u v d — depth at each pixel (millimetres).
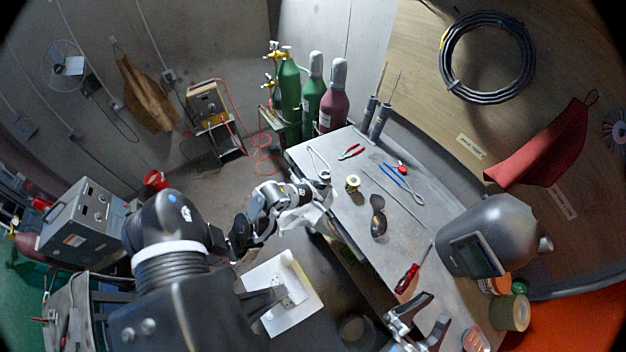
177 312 86
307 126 1104
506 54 189
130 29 530
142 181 1517
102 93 686
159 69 906
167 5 573
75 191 400
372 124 807
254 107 1782
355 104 864
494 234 245
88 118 701
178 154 1624
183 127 1441
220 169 1694
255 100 1717
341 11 551
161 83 1001
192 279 124
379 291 842
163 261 127
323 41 774
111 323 66
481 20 181
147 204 152
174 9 628
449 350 263
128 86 804
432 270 403
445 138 495
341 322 887
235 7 861
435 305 345
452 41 285
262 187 280
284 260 802
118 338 61
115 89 752
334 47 739
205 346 83
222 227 1373
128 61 669
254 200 274
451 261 375
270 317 643
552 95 130
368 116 658
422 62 419
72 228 341
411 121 596
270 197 269
